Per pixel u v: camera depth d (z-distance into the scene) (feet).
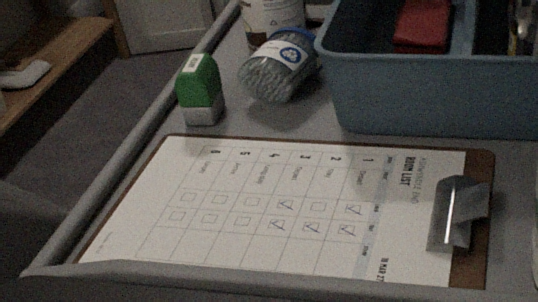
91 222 2.262
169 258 2.069
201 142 2.550
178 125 2.686
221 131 2.624
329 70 2.344
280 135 2.566
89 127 8.071
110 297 1.826
